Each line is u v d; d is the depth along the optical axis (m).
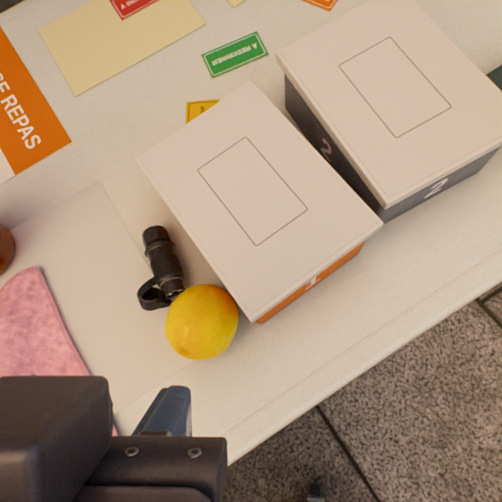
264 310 0.303
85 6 0.518
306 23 0.472
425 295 0.364
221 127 0.356
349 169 0.361
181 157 0.352
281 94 0.447
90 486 0.100
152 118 0.458
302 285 0.314
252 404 0.353
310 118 0.386
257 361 0.364
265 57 0.465
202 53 0.477
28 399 0.099
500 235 0.373
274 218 0.324
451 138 0.327
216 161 0.347
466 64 0.346
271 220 0.324
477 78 0.340
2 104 0.487
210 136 0.355
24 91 0.489
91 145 0.456
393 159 0.328
